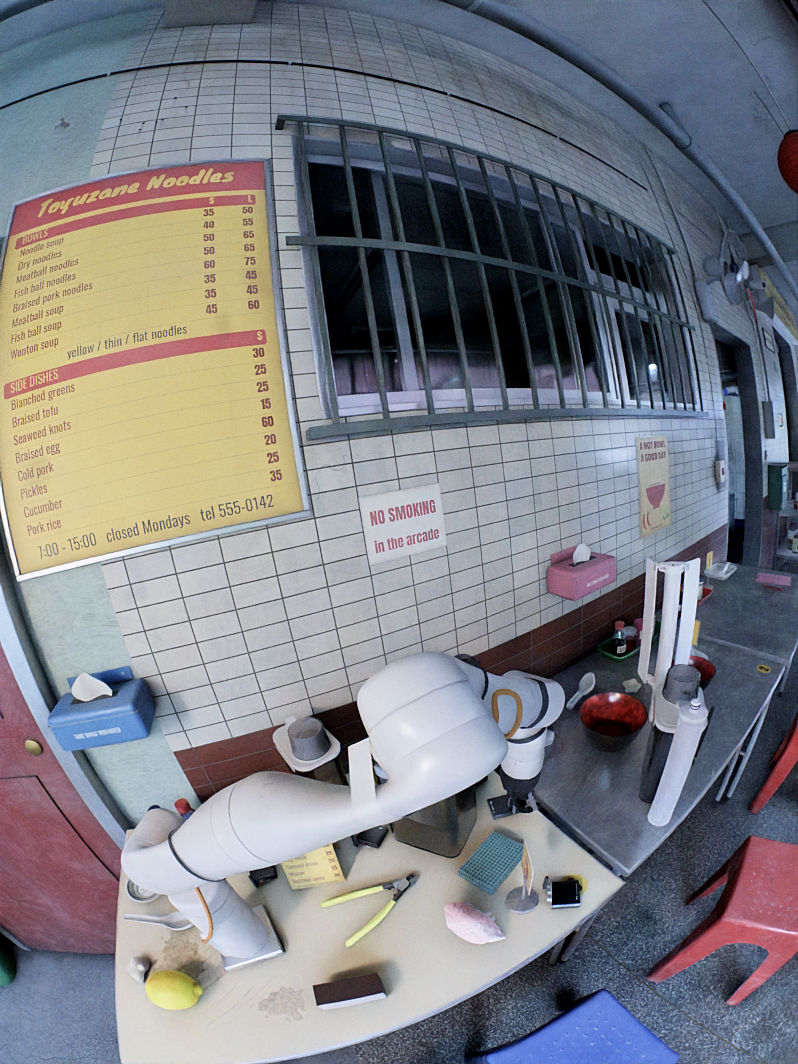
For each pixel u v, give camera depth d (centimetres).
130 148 45.3
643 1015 30.2
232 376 66.1
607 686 97.0
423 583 89.1
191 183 54.1
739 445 274.5
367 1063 33.4
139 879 26.5
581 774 68.6
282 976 31.7
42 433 51.7
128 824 62.8
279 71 52.9
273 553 74.2
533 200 96.2
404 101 69.0
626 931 61.7
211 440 66.2
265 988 28.9
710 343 148.9
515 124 85.3
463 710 24.1
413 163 77.2
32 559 53.2
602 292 100.9
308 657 79.6
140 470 61.3
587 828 54.3
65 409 53.2
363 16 54.0
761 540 214.8
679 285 126.6
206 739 71.6
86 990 34.0
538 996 49.5
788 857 36.2
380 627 85.8
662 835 46.2
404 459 83.5
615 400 111.8
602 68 58.0
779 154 38.0
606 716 81.4
